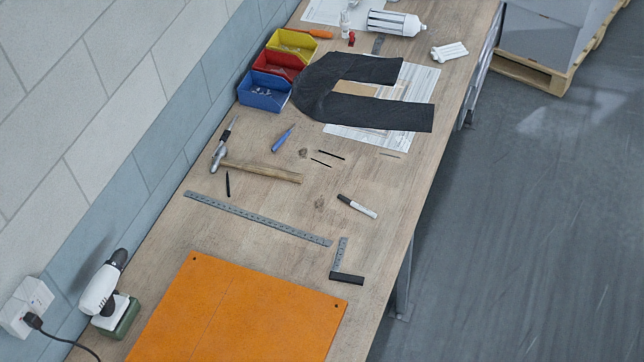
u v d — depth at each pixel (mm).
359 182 2079
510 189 3139
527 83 3562
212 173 2141
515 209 3066
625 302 2741
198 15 1959
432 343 2683
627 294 2763
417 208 2003
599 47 3714
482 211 3071
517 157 3258
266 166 2118
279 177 2095
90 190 1685
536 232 2981
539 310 2743
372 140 2185
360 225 1977
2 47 1294
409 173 2089
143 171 1899
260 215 2022
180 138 2052
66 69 1482
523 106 3469
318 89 2336
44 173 1504
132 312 1804
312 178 2101
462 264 2902
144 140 1861
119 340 1787
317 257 1917
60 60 1457
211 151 2201
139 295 1876
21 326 1499
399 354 2663
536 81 3547
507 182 3166
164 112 1923
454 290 2826
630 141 3275
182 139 2065
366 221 1985
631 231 2952
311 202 2042
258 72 2321
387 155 2141
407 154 2138
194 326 1783
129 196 1865
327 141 2195
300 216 2012
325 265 1898
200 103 2114
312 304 1801
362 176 2093
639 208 3026
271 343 1738
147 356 1737
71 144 1567
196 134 2143
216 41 2106
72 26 1464
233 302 1820
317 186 2080
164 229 2014
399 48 2462
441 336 2699
